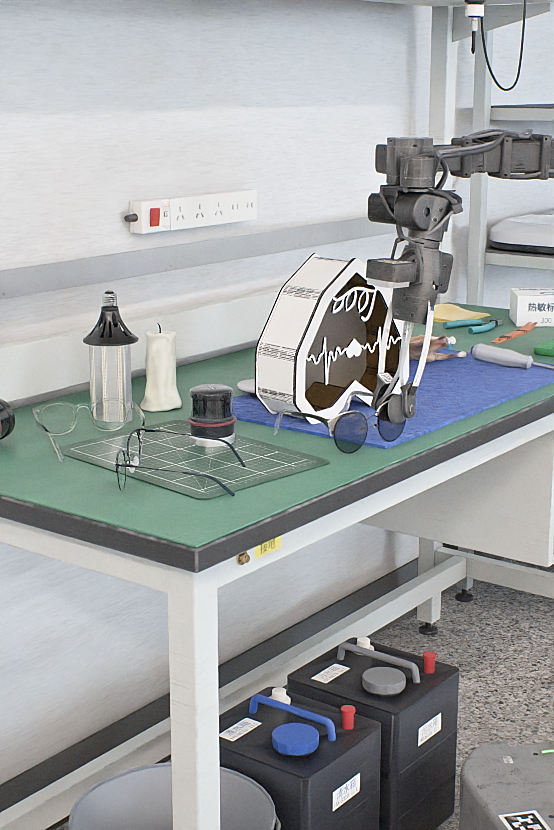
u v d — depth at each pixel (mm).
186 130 2213
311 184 2523
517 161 1763
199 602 1415
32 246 1974
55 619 2132
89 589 2186
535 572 2776
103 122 2055
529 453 2204
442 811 2199
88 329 1985
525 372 2135
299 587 2694
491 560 2846
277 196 2442
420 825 2141
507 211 3187
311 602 2739
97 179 2063
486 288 3158
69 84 1987
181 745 1464
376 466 1631
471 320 2555
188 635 1423
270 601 2617
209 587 1425
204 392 1699
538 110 2828
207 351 2211
